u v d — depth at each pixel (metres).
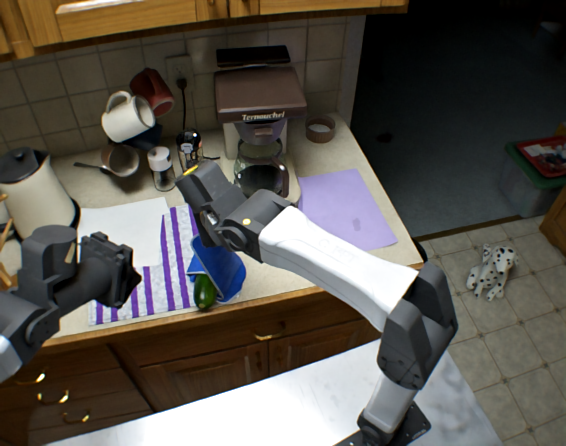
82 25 0.722
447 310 0.493
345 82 1.361
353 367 0.886
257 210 0.555
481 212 2.416
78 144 1.258
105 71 1.116
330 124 1.344
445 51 3.626
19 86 1.069
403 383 0.502
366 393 0.851
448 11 4.210
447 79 3.320
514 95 3.232
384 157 2.685
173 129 1.316
